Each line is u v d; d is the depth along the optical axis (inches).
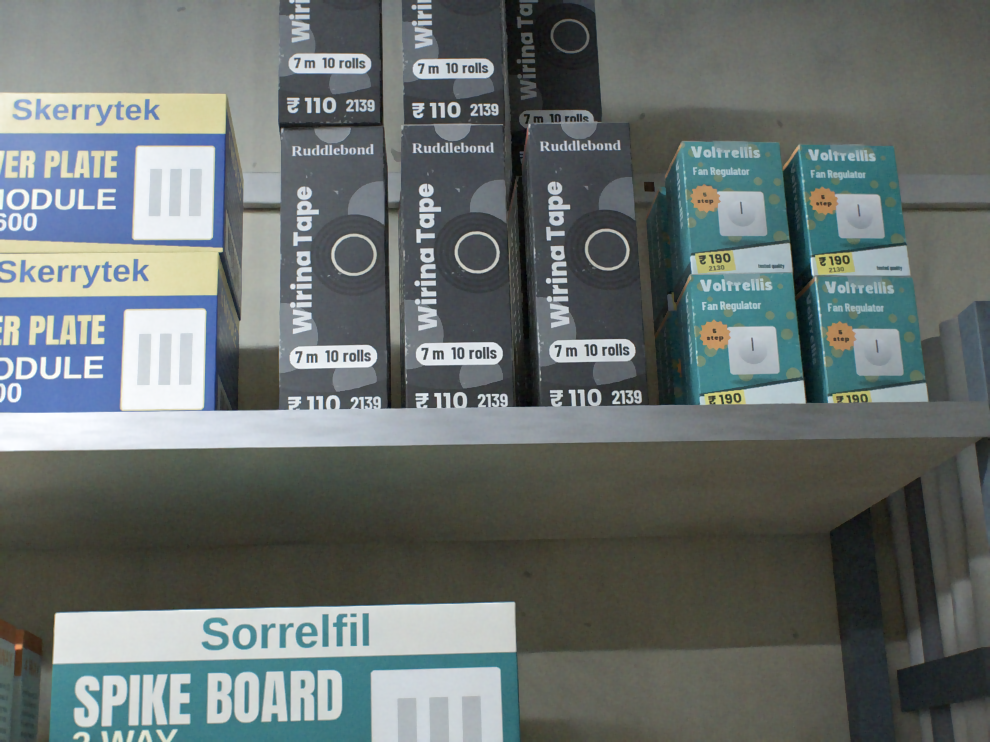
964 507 36.99
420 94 33.50
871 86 46.76
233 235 34.30
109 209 31.88
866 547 41.12
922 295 44.73
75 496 33.74
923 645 39.90
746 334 32.04
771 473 34.00
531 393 34.35
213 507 35.49
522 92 36.59
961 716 37.68
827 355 32.26
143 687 28.90
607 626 40.93
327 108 32.95
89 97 32.63
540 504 36.54
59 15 45.16
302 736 28.86
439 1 34.22
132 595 40.12
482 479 33.50
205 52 45.19
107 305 31.18
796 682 40.89
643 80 46.14
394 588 40.76
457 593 40.86
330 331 31.55
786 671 40.96
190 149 32.47
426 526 38.86
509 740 29.14
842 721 40.67
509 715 29.29
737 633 41.17
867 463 33.35
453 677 29.42
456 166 32.81
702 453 31.76
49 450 29.16
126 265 31.48
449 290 31.91
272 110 44.79
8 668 30.31
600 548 41.57
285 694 29.07
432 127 33.07
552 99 36.57
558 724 40.02
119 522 36.89
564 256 32.24
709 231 32.84
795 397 31.68
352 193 32.52
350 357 31.40
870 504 38.16
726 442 30.86
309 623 29.52
